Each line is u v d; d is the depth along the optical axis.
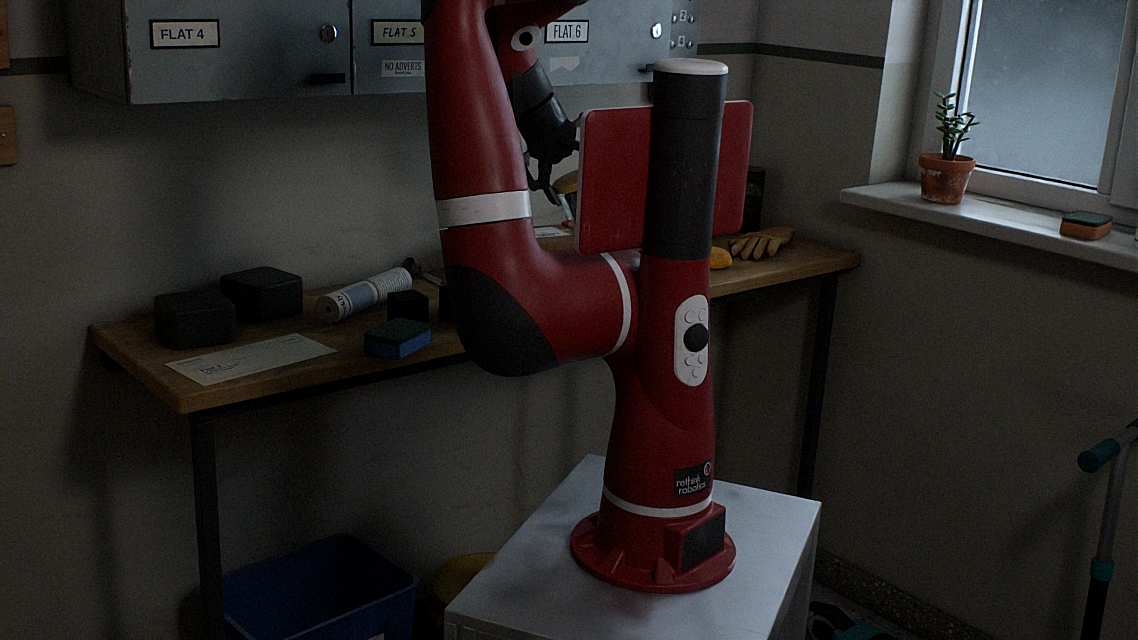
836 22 2.399
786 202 2.582
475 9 1.223
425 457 2.285
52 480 1.806
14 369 1.721
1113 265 1.932
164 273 1.833
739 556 1.438
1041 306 2.153
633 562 1.375
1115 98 2.099
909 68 2.387
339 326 1.822
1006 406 2.245
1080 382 2.117
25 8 1.592
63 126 1.672
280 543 2.118
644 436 1.341
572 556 1.418
